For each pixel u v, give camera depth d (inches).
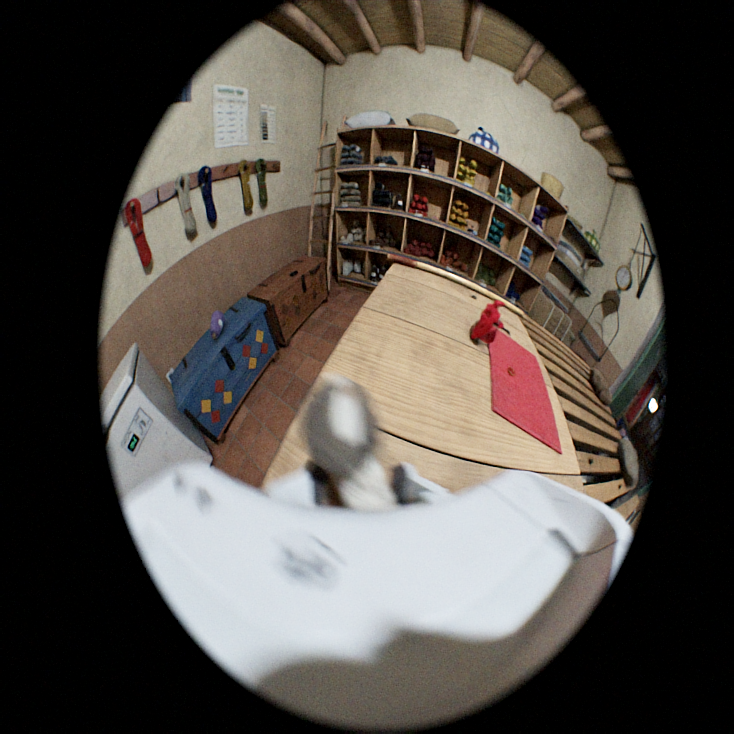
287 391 42.65
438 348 11.35
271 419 36.21
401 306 14.44
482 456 6.54
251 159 25.21
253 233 40.12
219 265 30.24
